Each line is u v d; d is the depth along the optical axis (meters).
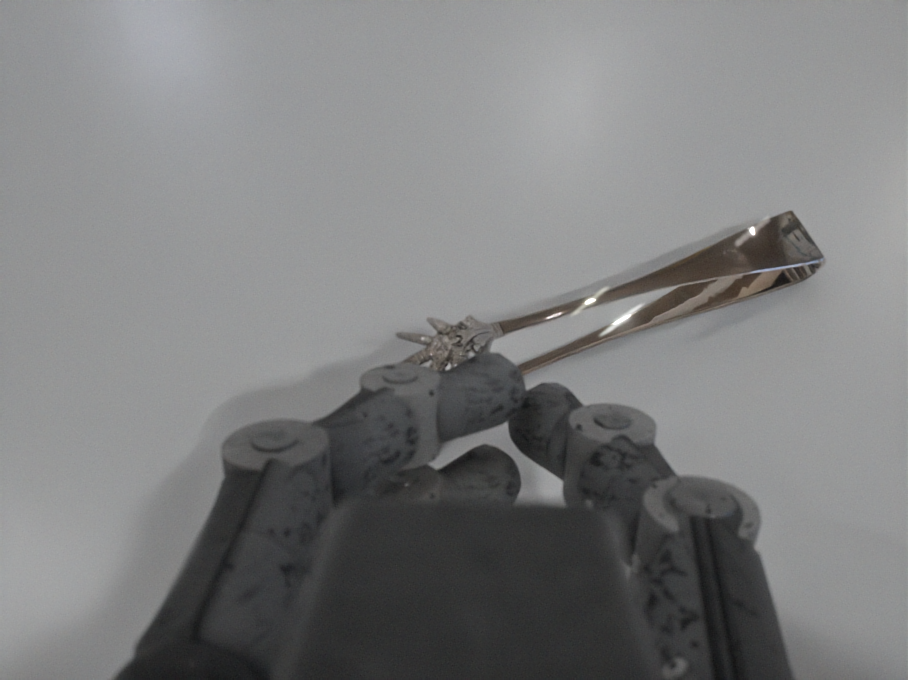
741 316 0.185
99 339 0.200
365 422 0.105
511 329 0.149
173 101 0.230
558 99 0.215
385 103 0.220
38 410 0.194
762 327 0.183
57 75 0.242
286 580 0.072
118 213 0.216
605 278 0.192
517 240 0.199
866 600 0.156
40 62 0.246
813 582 0.159
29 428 0.193
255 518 0.077
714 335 0.184
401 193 0.208
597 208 0.200
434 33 0.229
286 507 0.082
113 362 0.197
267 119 0.223
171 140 0.224
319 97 0.224
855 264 0.187
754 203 0.196
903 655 0.150
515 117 0.214
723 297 0.186
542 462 0.130
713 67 0.215
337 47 0.231
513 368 0.126
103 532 0.180
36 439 0.191
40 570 0.178
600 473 0.111
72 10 0.255
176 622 0.063
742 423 0.175
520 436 0.133
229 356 0.194
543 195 0.203
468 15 0.231
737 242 0.172
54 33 0.251
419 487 0.122
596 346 0.186
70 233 0.215
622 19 0.225
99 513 0.182
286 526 0.079
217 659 0.058
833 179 0.197
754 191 0.198
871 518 0.163
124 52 0.242
